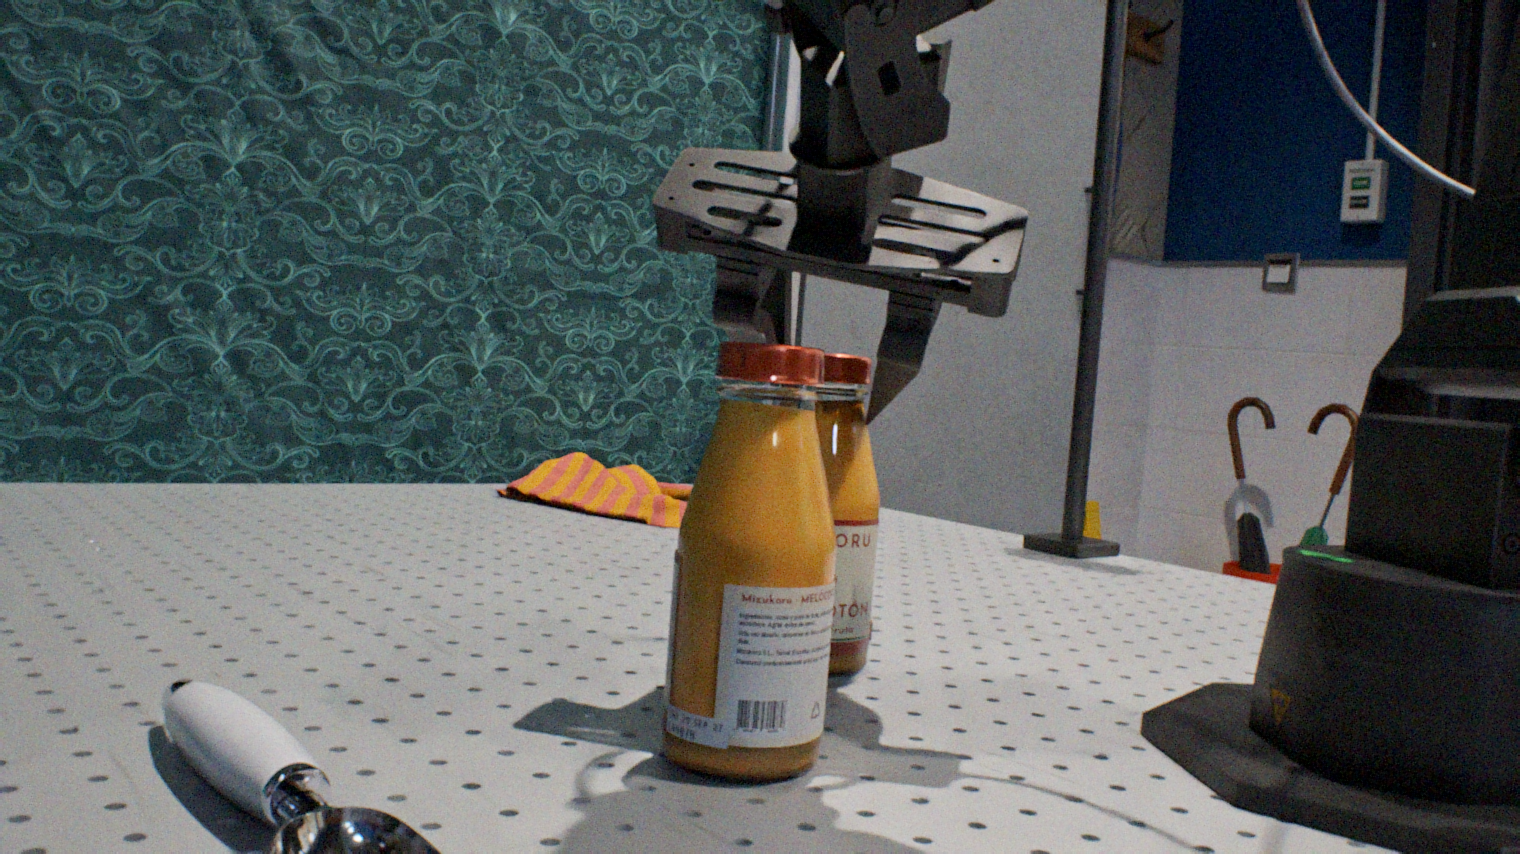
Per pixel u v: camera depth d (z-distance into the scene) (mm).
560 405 1283
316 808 319
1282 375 2772
